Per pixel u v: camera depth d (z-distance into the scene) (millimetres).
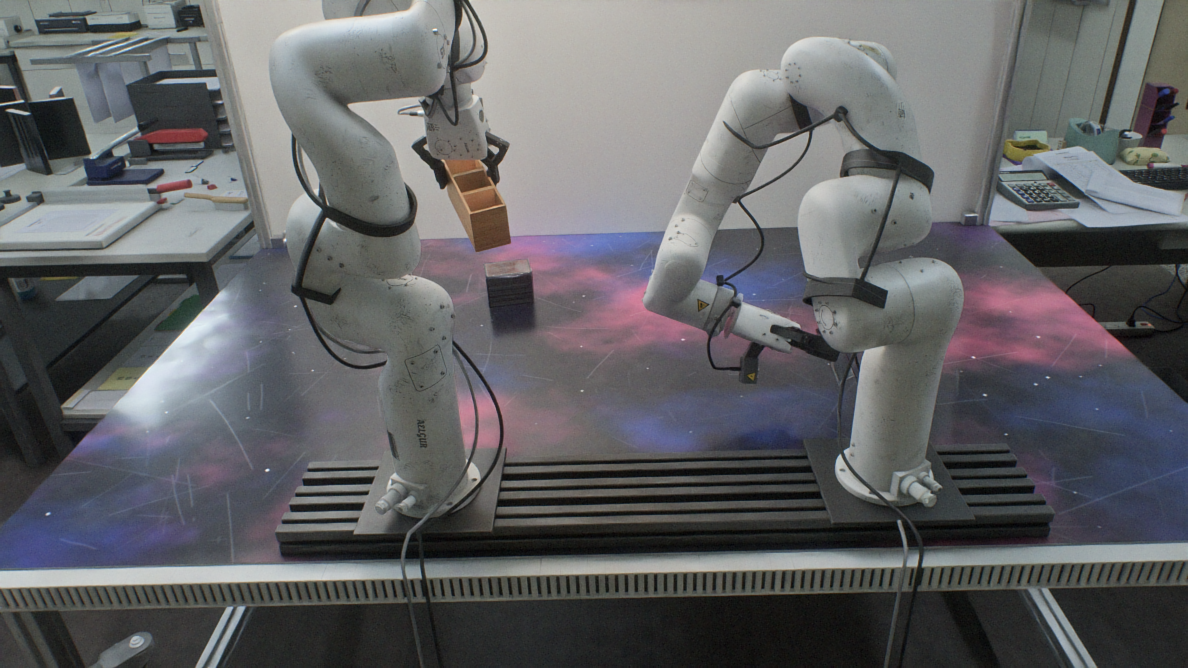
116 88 3600
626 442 1299
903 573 1020
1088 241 2898
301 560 1097
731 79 1890
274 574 1080
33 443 2641
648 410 1374
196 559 1106
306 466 1276
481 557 1090
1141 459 1214
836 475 1131
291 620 2063
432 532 1067
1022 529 1076
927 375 1001
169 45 5679
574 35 1847
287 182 2013
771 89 1089
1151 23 3840
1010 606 2015
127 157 3110
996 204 2311
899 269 965
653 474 1176
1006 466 1165
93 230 2338
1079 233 2885
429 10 861
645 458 1195
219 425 1384
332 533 1087
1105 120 4056
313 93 834
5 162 3003
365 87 855
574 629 2004
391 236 905
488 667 1916
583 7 1819
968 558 1058
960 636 1942
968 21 1827
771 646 1938
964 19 1825
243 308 1772
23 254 2275
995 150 1940
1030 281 1742
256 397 1457
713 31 1841
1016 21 1798
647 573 1059
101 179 2773
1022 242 2908
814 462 1162
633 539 1088
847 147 994
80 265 2312
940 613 2004
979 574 1058
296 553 1104
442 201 2034
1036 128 4760
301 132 838
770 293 1739
